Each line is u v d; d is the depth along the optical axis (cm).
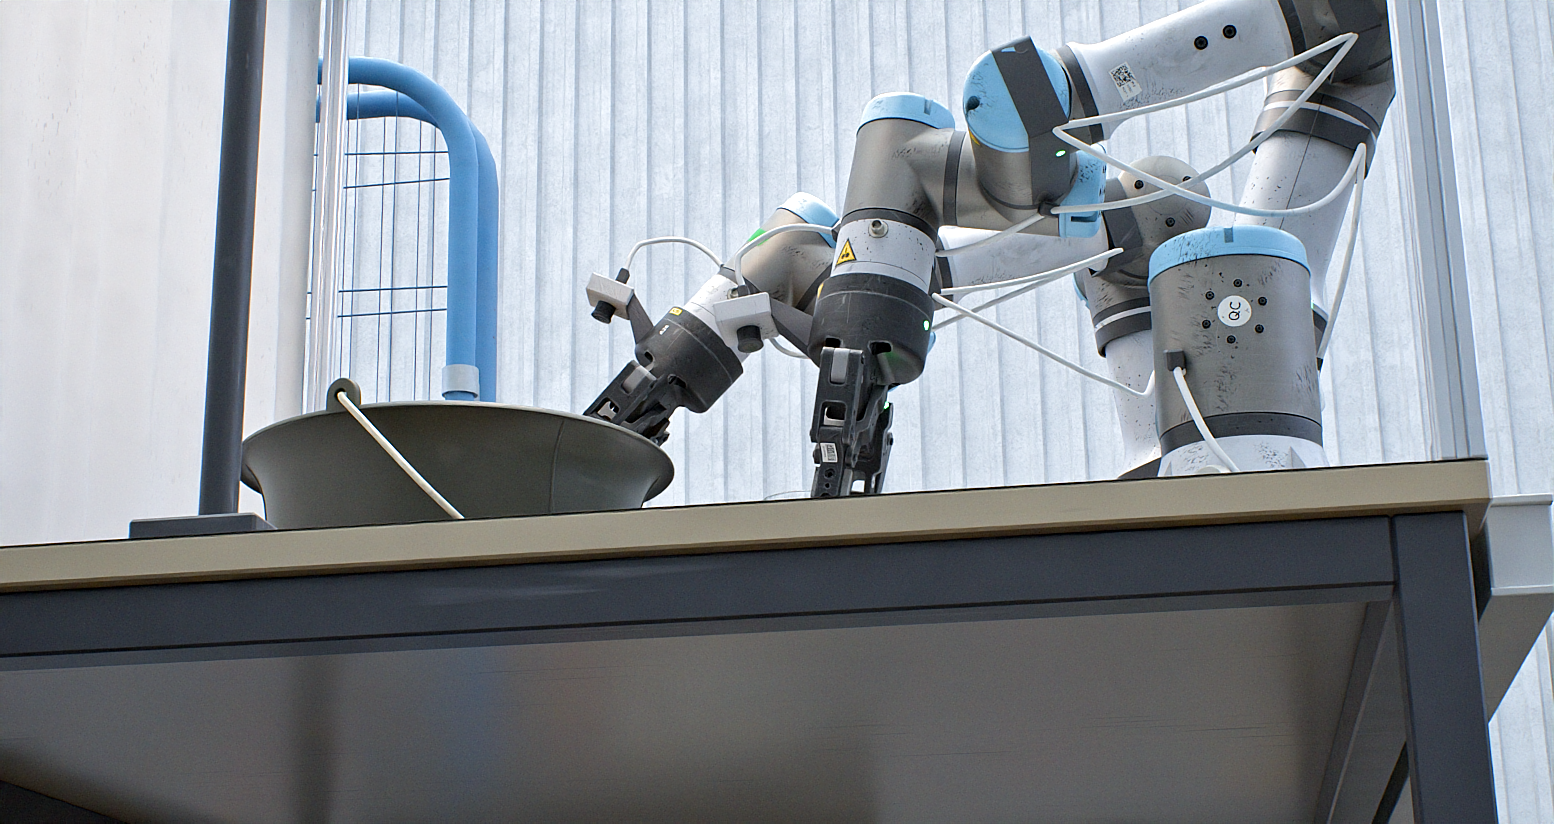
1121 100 146.3
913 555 104.0
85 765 153.9
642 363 190.1
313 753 151.0
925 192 156.7
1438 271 103.4
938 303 180.3
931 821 182.1
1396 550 100.7
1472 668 98.7
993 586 103.0
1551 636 132.6
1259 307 135.3
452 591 106.9
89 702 134.9
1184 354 136.0
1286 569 101.2
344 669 127.6
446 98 328.4
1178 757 157.0
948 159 156.4
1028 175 149.0
